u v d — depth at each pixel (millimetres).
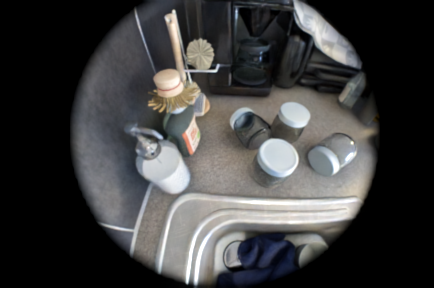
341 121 418
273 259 316
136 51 223
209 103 475
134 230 236
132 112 233
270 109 453
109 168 185
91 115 151
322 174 296
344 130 394
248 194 288
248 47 395
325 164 276
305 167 323
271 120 421
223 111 449
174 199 282
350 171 310
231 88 467
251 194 288
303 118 299
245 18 341
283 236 344
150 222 252
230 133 391
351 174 304
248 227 308
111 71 176
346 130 394
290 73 468
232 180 307
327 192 282
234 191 292
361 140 368
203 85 545
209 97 496
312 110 450
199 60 232
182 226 247
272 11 303
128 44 199
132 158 239
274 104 469
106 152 180
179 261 209
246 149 357
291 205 268
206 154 349
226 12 293
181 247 224
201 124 414
